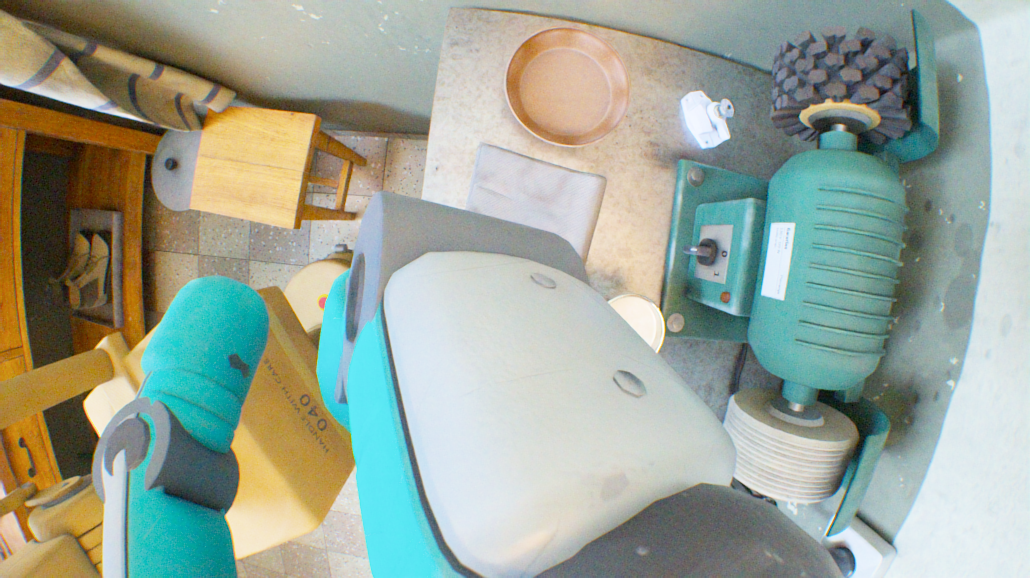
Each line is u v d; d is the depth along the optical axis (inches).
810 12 11.37
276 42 19.09
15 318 19.92
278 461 17.10
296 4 15.08
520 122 15.58
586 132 16.55
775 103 11.68
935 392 10.23
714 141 16.92
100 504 8.82
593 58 16.07
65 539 6.89
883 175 8.41
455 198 16.86
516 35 15.87
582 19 16.32
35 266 32.05
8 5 7.38
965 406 8.79
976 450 7.95
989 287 8.34
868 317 8.77
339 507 52.89
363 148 45.51
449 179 16.72
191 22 14.95
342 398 2.09
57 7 9.45
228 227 45.53
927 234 11.21
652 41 16.25
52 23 10.50
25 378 9.34
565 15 16.16
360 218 46.83
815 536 14.74
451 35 15.68
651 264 17.88
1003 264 7.79
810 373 9.93
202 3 13.39
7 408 7.98
